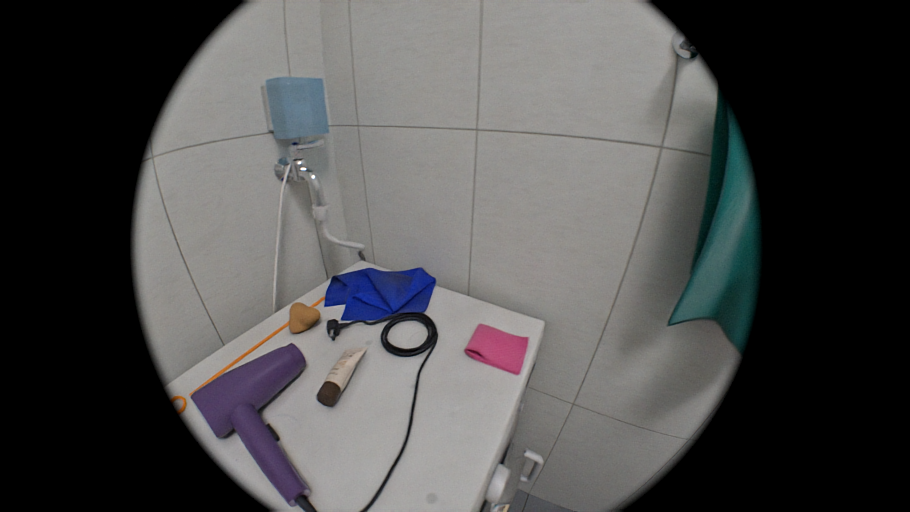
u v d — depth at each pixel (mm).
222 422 298
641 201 412
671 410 515
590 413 626
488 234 572
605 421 613
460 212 584
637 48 334
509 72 432
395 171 625
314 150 643
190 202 434
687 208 381
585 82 386
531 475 639
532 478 640
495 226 557
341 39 553
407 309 575
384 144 610
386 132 595
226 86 436
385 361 462
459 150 530
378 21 498
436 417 375
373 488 290
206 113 420
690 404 487
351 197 730
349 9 515
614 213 439
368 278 673
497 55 429
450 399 401
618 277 476
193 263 458
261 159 535
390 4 473
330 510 262
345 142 664
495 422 368
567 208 474
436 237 643
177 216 418
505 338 498
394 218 684
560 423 688
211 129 436
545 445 753
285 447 324
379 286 609
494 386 421
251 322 589
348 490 285
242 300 561
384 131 596
